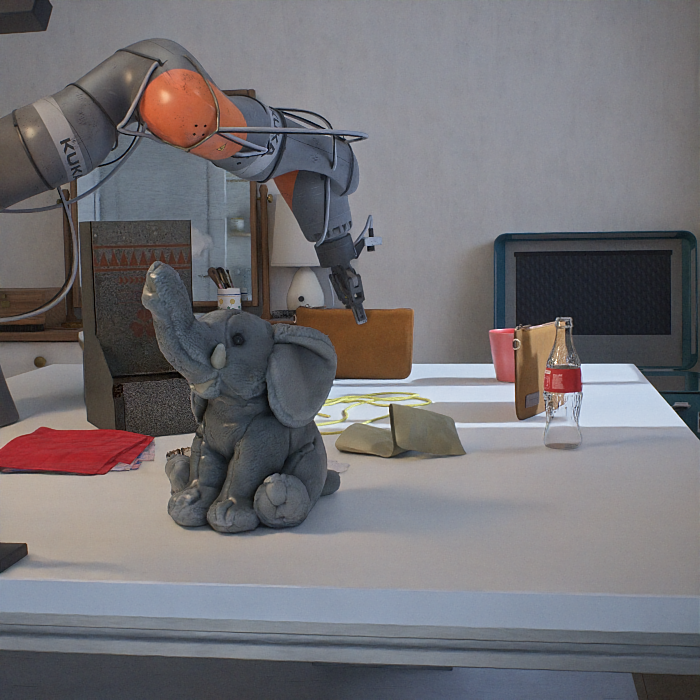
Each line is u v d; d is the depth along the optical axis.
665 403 1.913
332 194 2.170
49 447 1.522
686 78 3.191
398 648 0.975
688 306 3.220
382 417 1.806
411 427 1.488
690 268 3.221
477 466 1.439
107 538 1.130
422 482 1.354
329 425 1.758
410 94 3.313
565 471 1.401
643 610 0.931
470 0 3.258
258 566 1.028
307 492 1.158
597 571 0.995
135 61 1.862
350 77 3.334
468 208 3.322
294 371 1.165
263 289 3.333
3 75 3.495
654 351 3.228
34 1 0.965
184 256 1.784
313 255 3.180
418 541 1.101
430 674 2.046
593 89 3.233
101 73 1.856
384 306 3.391
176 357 1.112
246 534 1.137
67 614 1.002
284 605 0.973
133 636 1.015
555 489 1.306
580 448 1.542
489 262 3.330
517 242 3.297
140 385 1.668
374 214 3.366
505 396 2.024
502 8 3.247
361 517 1.196
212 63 3.392
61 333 3.067
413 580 0.979
